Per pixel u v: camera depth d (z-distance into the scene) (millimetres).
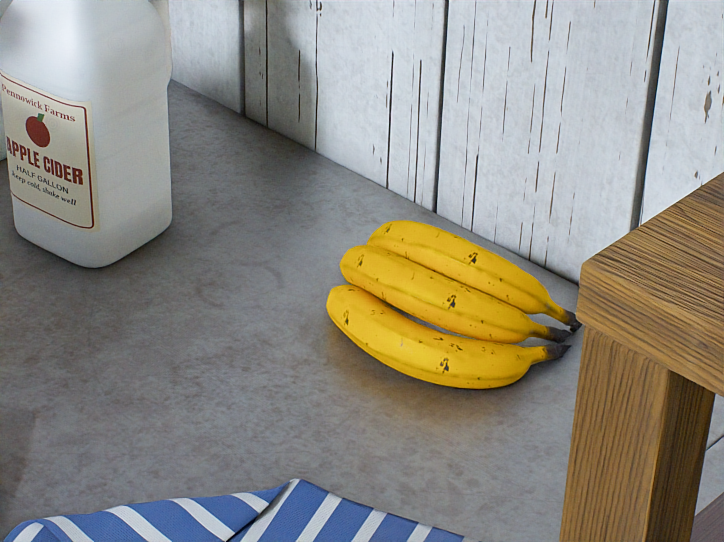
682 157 1190
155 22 1246
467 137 1321
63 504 1094
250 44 1454
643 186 1237
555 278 1307
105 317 1253
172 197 1384
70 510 1089
